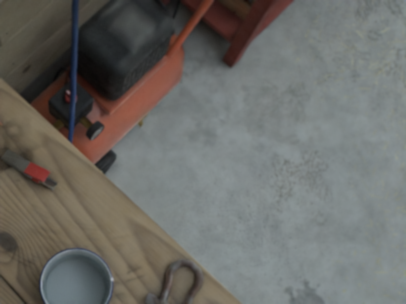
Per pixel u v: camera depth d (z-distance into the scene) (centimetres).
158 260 70.5
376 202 164.7
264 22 165.3
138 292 69.5
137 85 135.6
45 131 74.6
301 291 158.7
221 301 69.2
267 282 159.3
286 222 163.4
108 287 64.4
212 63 175.4
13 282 69.9
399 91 172.9
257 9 145.8
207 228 163.1
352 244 161.8
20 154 73.8
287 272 160.0
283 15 179.3
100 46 119.1
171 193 165.6
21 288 69.7
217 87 173.5
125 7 121.1
